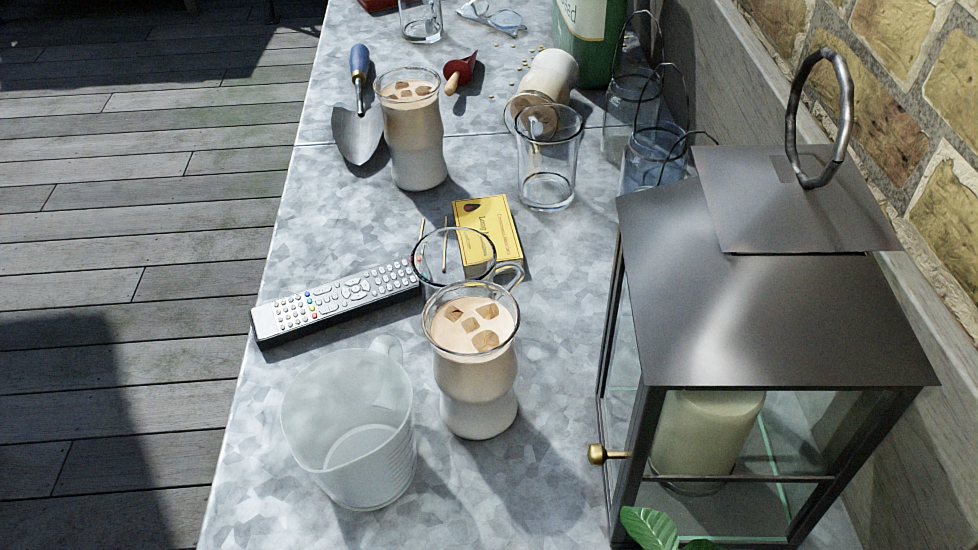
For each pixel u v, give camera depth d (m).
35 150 2.418
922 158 0.491
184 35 3.001
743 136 0.709
